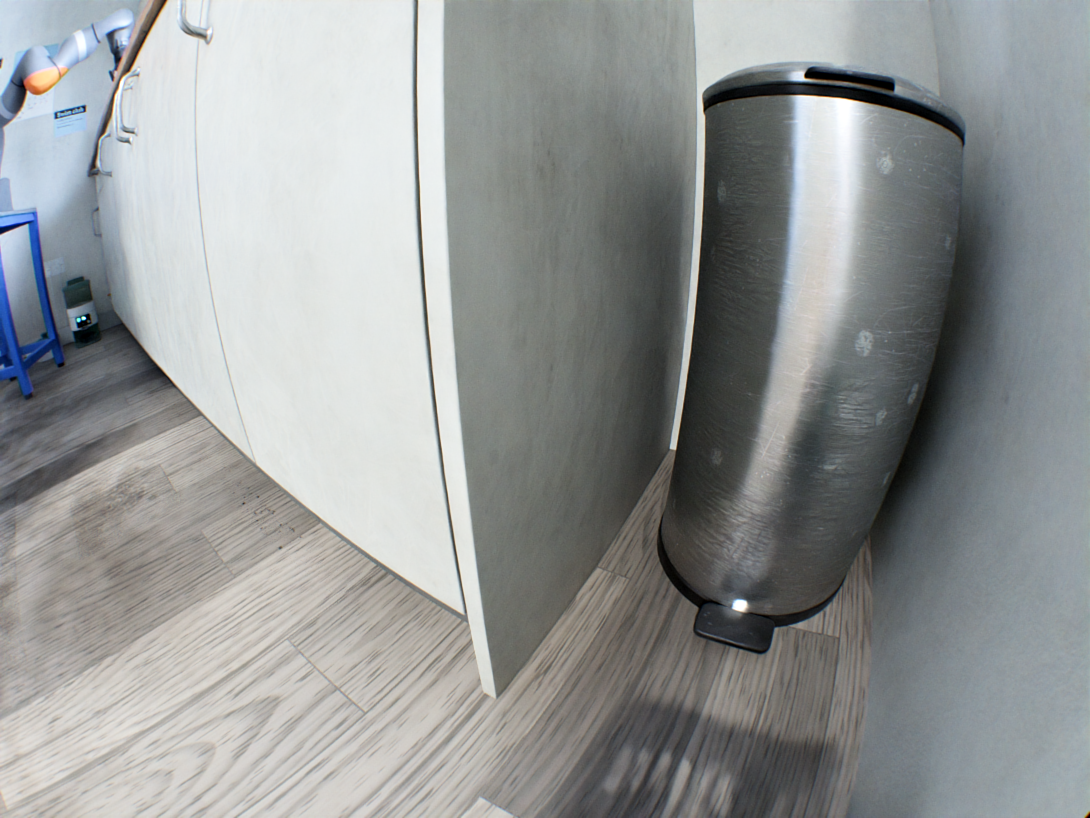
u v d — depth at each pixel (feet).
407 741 1.045
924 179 0.792
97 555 1.465
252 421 1.528
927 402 1.442
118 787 0.457
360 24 0.646
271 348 1.198
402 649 1.410
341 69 0.705
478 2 0.610
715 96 1.156
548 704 1.212
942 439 1.202
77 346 4.720
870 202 0.867
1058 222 0.506
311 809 0.728
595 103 1.035
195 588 1.494
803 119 0.903
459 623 1.551
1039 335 0.621
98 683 0.822
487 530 0.970
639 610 1.595
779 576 1.317
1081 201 0.388
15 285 3.839
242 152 1.003
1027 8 0.351
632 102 1.242
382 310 0.836
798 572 1.288
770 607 1.375
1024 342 0.700
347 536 1.334
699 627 1.341
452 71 0.611
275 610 1.492
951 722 0.445
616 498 1.856
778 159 0.997
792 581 1.308
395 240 0.757
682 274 2.135
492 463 0.936
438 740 1.062
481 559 0.971
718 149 1.210
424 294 0.771
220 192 1.150
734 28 1.719
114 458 2.314
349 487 1.181
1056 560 0.362
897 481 1.601
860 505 1.169
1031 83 0.487
